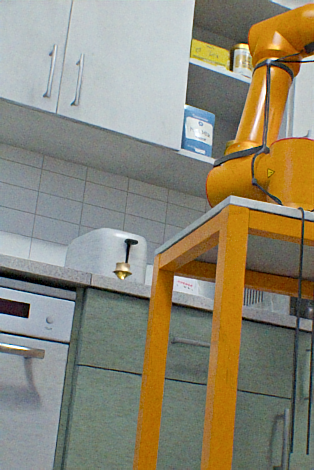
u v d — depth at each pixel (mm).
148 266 2690
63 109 2306
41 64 2303
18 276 1900
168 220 2762
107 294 1946
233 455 2016
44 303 1876
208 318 2063
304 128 2713
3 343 1757
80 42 2377
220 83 2689
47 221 2555
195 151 2530
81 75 2308
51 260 2534
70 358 1890
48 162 2598
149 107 2443
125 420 1901
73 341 1902
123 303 1960
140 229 2704
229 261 1374
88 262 2217
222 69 2628
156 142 2429
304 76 2760
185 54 2546
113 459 1868
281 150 1669
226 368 1327
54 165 2605
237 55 2701
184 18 2573
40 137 2466
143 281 2230
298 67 1925
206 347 1999
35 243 2521
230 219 1394
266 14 2869
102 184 2672
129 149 2489
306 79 2762
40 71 2297
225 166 1785
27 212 2530
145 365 1699
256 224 1409
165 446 1935
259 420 2072
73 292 1922
